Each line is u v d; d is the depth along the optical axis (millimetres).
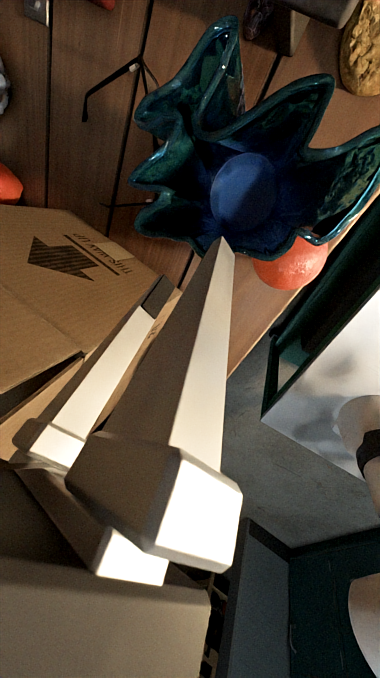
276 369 829
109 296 267
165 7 236
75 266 277
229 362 402
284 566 1823
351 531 1564
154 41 252
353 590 299
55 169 371
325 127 229
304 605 1544
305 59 214
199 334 55
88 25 269
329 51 207
